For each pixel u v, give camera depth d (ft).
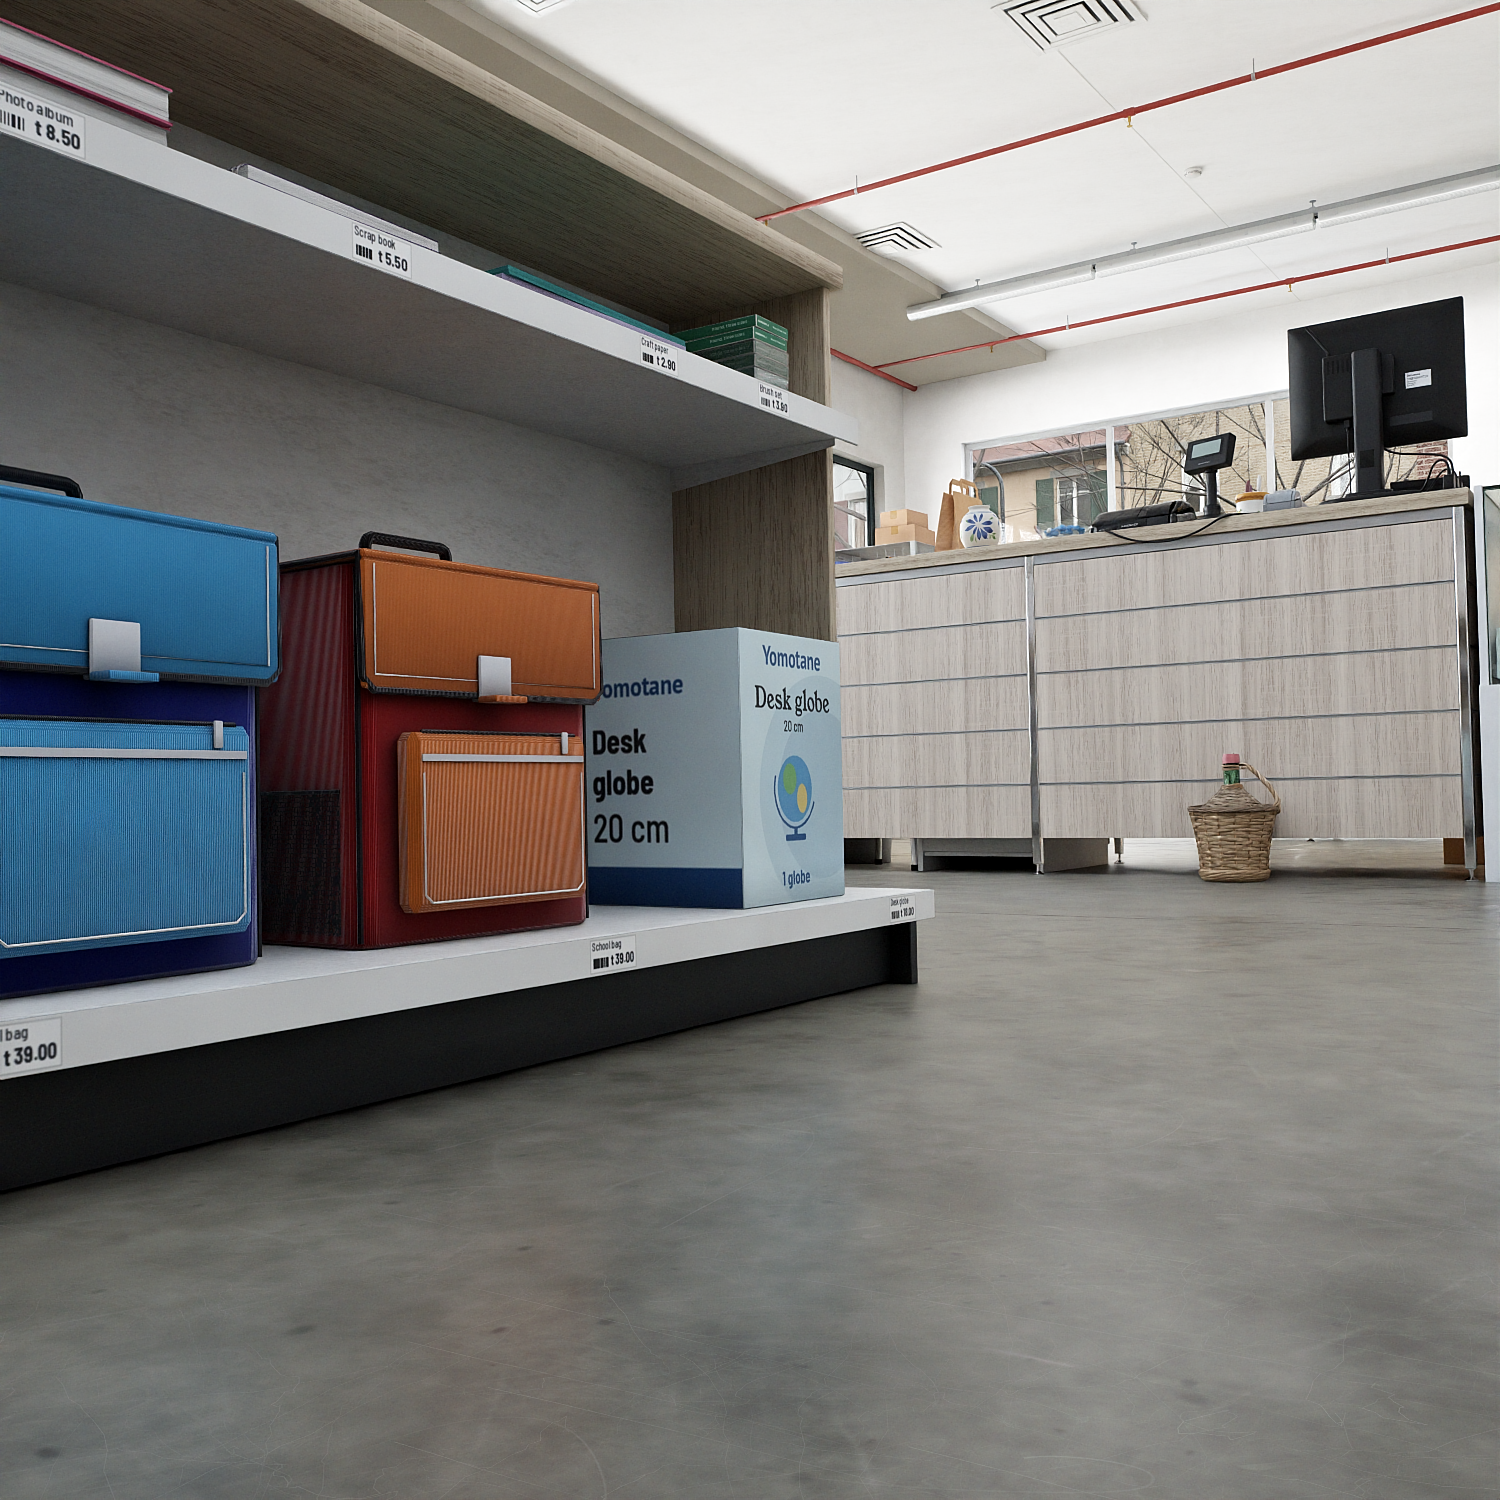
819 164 30.398
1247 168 31.024
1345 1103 3.695
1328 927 8.185
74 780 3.237
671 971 4.951
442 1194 3.014
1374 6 24.641
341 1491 1.724
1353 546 12.137
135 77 3.597
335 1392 2.013
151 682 3.518
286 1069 3.654
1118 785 13.249
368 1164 3.275
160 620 3.499
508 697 4.367
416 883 4.109
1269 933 7.923
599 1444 1.835
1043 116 28.431
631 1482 1.732
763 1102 3.848
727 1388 2.000
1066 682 13.542
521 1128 3.602
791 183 31.317
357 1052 3.839
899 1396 1.962
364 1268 2.546
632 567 6.625
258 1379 2.064
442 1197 2.991
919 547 28.085
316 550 5.169
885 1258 2.543
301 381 5.139
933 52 25.879
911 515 29.008
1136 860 15.999
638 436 6.268
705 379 5.397
